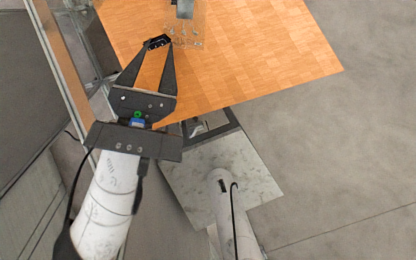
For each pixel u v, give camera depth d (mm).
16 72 617
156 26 484
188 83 466
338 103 1190
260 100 1193
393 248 1090
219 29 483
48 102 678
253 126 1173
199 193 468
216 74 469
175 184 471
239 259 305
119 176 181
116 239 156
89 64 1221
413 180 1135
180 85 466
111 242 153
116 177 180
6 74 582
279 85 465
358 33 1245
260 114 1182
